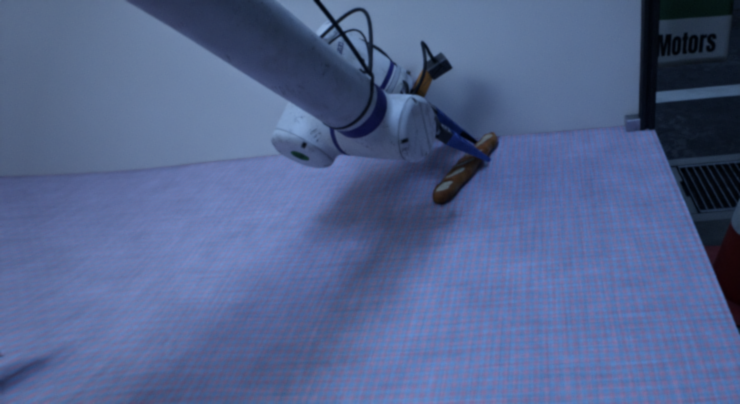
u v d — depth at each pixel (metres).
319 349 0.668
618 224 0.824
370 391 0.607
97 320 0.752
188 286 0.797
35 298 0.813
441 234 0.848
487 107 1.081
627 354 0.616
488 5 0.961
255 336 0.696
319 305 0.736
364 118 0.678
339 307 0.729
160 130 1.115
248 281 0.795
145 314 0.751
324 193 0.993
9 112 1.098
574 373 0.601
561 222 0.843
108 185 1.121
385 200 0.951
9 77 1.054
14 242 0.956
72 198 1.083
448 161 1.050
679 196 0.871
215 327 0.716
